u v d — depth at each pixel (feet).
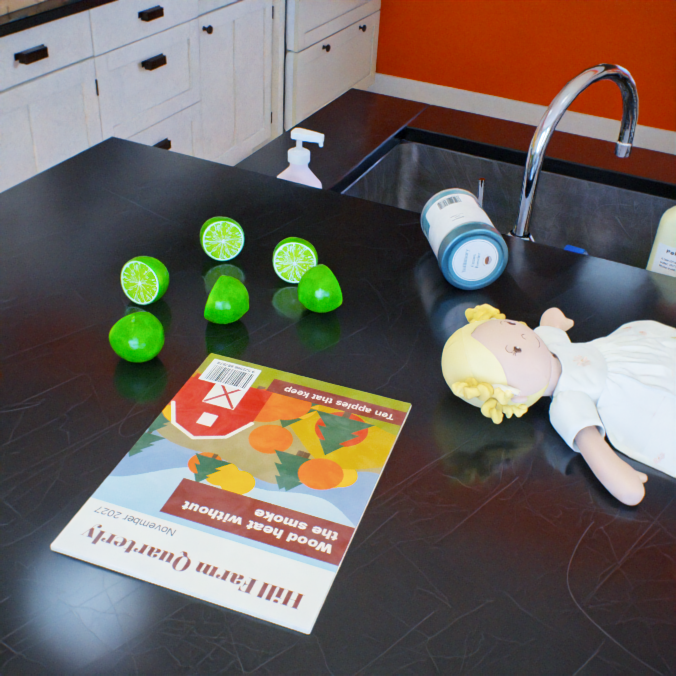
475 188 5.936
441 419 2.675
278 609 2.036
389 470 2.473
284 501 2.326
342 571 2.161
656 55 13.024
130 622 2.002
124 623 1.999
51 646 1.938
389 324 3.099
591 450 2.494
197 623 2.010
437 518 2.328
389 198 6.030
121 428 2.557
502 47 13.932
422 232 3.705
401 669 1.940
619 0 12.866
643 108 13.479
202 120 10.831
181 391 2.690
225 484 2.366
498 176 5.828
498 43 13.928
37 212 3.658
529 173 3.889
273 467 2.432
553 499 2.413
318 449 2.505
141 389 2.713
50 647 1.936
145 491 2.327
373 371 2.860
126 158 4.171
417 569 2.180
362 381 2.812
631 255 5.690
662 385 2.620
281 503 2.319
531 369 2.576
